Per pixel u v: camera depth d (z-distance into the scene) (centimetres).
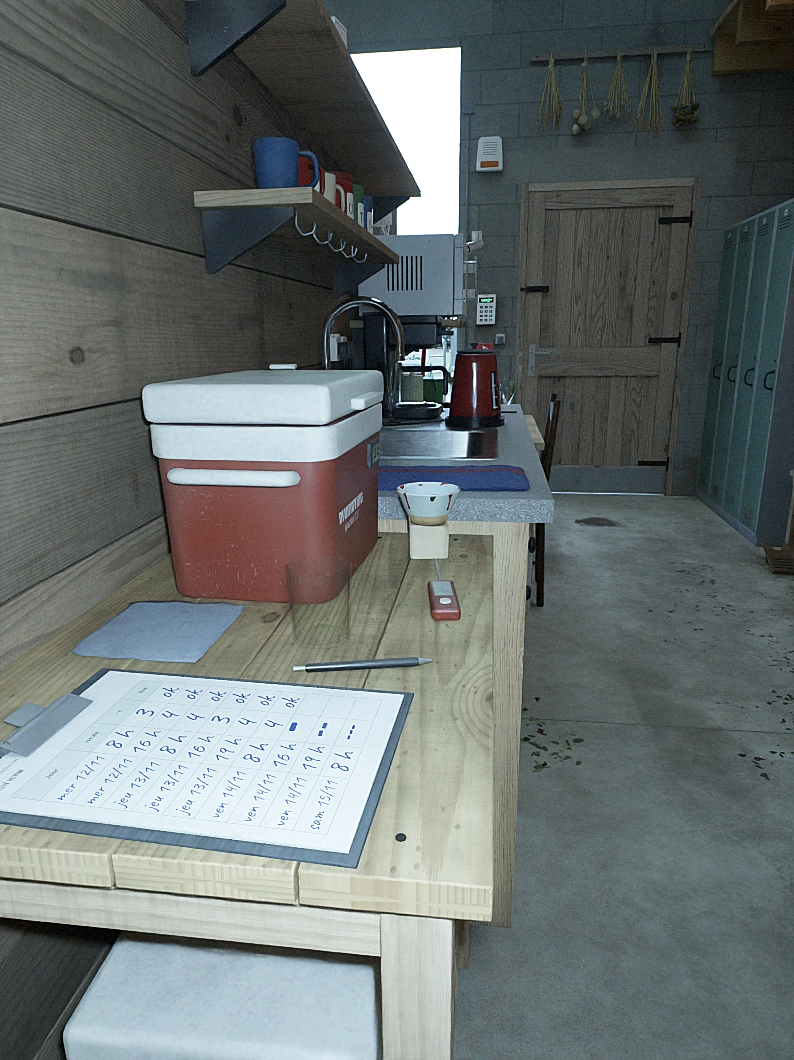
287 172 122.8
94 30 87.7
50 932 83.7
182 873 46.5
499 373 516.8
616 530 436.5
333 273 218.8
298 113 170.2
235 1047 63.6
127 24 95.4
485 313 503.8
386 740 58.6
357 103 163.2
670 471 519.7
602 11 447.9
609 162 470.3
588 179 474.7
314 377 93.2
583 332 502.4
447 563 104.8
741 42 398.8
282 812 49.9
